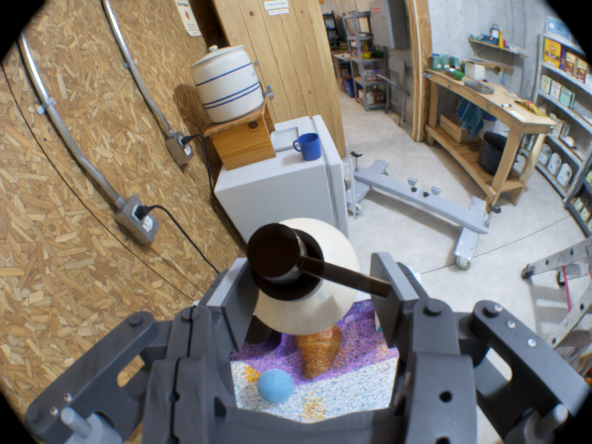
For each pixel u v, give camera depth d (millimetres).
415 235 1416
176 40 650
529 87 1170
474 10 841
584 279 600
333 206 933
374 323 377
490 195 1216
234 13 822
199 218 771
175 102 674
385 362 323
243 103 698
